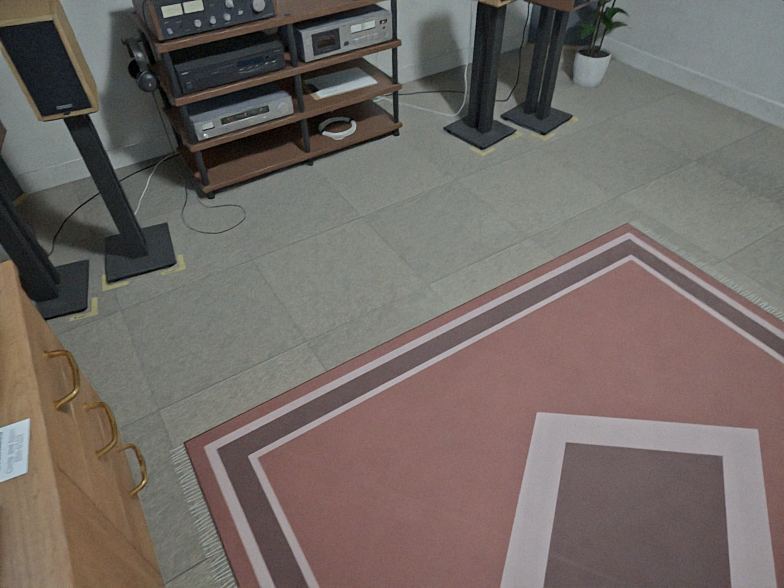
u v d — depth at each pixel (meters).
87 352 1.840
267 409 1.654
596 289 1.976
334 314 1.931
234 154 2.580
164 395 1.708
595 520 1.396
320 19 2.328
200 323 1.918
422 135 2.798
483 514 1.413
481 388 1.687
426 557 1.343
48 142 2.436
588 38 3.435
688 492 1.443
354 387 1.702
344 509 1.432
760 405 1.622
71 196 2.488
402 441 1.566
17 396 0.823
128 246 2.088
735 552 1.338
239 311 1.954
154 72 2.123
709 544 1.352
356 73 2.699
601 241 2.163
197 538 1.397
